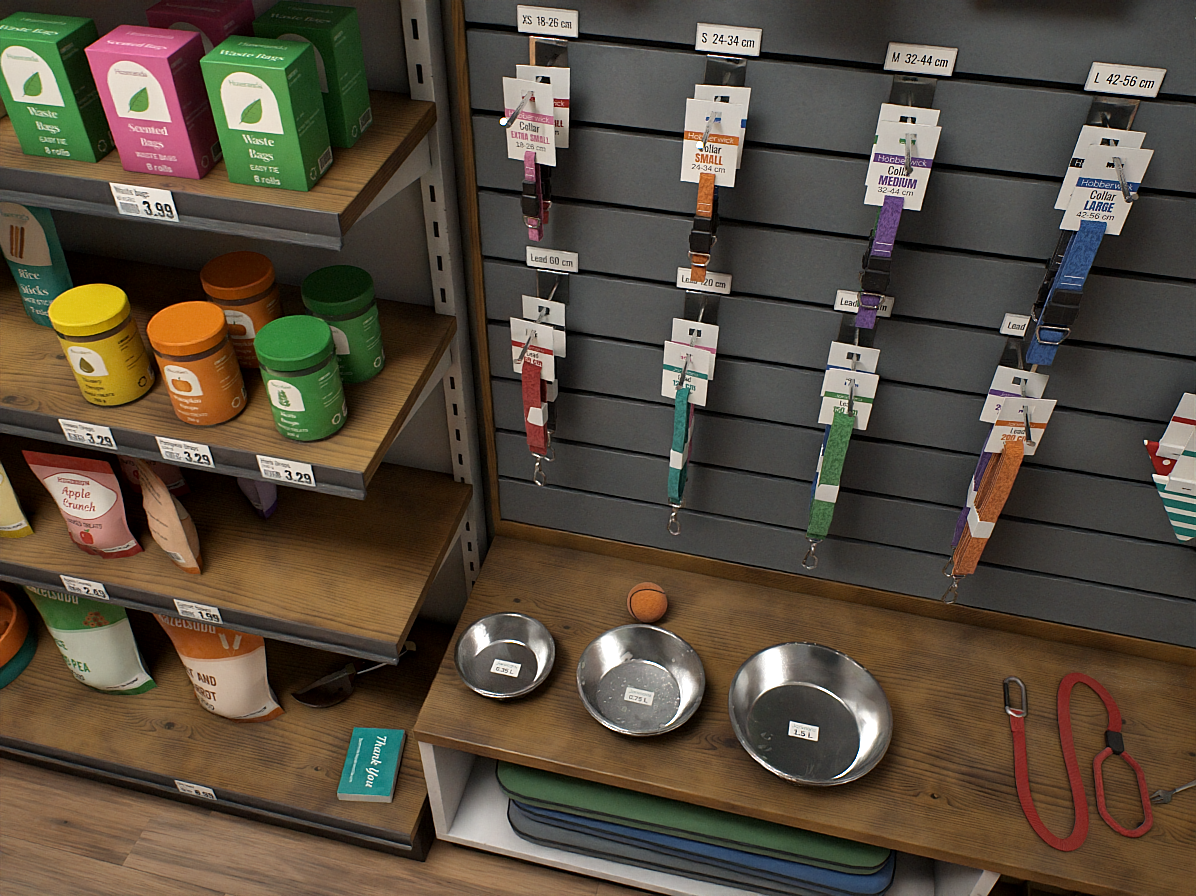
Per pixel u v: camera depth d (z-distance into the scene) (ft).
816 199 3.827
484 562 5.432
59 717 5.677
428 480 5.233
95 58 3.145
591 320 4.450
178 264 4.757
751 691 4.748
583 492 5.205
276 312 4.109
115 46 3.148
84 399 4.054
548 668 4.737
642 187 3.965
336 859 5.634
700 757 4.593
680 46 3.604
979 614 5.090
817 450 4.635
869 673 4.671
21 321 4.437
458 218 4.321
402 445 5.217
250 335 4.075
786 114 3.639
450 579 5.875
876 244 3.599
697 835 4.884
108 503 4.587
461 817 5.471
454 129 4.113
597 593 5.285
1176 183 3.477
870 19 3.361
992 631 5.134
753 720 4.700
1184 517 3.978
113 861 5.611
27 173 3.388
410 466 5.309
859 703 4.701
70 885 5.511
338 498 5.130
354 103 3.521
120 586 4.682
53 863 5.599
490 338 4.654
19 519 4.859
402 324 4.454
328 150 3.412
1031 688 4.886
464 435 4.991
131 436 3.923
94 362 3.852
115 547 4.755
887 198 3.485
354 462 3.804
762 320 4.241
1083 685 4.902
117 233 4.719
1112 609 4.854
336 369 3.786
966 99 3.457
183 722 5.663
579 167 3.972
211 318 3.775
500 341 4.651
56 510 5.045
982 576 4.912
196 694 5.598
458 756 5.327
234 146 3.257
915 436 4.451
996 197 3.658
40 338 4.348
